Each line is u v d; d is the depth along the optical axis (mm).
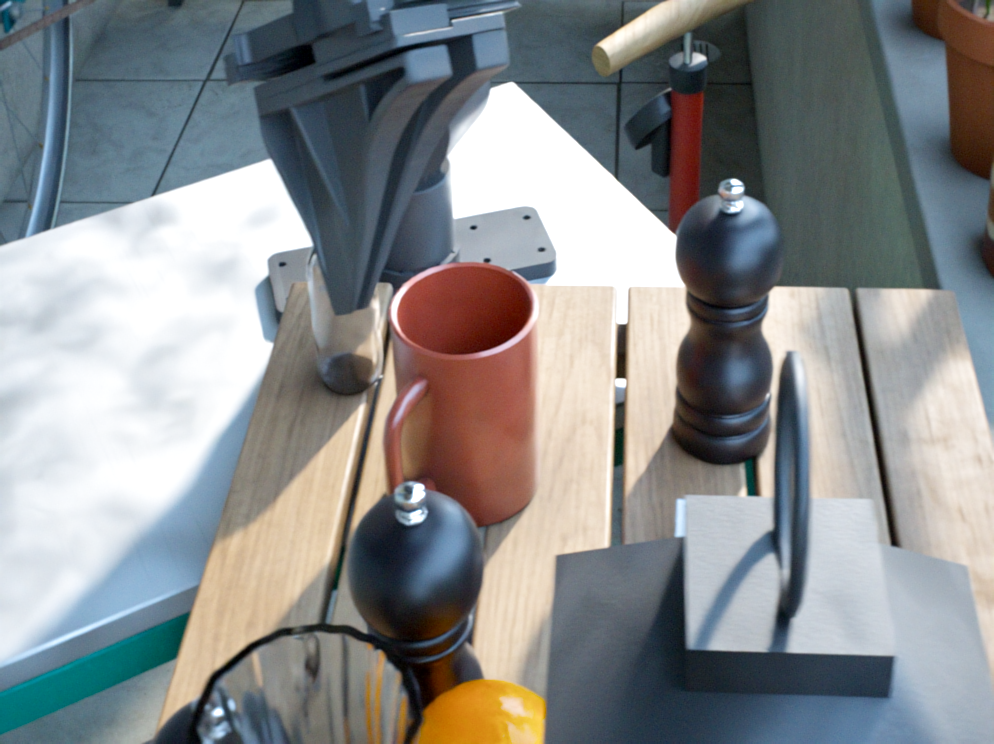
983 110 1072
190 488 918
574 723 429
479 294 828
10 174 2688
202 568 867
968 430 852
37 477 931
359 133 618
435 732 602
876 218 1368
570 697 438
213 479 924
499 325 832
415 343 826
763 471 834
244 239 1122
